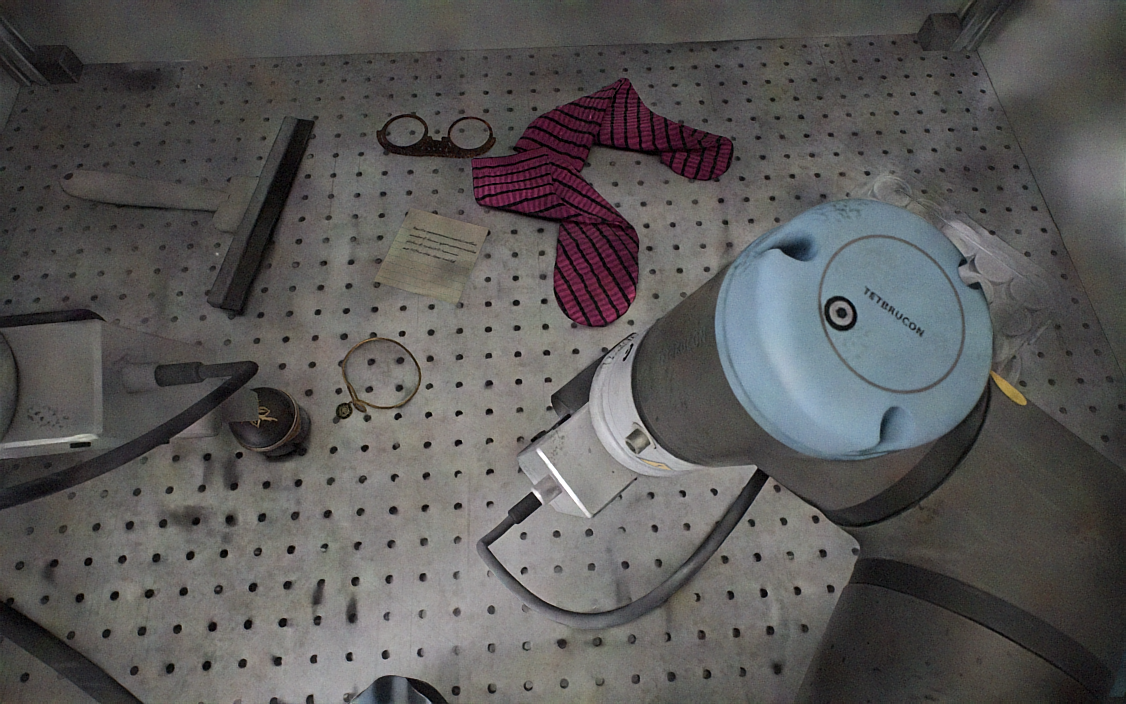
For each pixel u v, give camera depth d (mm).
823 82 634
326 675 416
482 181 571
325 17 604
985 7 603
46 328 204
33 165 586
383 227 560
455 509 465
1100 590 145
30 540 450
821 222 136
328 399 494
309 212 566
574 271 536
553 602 435
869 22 645
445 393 497
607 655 422
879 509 158
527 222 563
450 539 451
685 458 216
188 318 522
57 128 604
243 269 527
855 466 153
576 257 541
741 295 142
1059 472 151
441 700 259
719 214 567
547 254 549
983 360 136
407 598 435
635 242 548
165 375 216
